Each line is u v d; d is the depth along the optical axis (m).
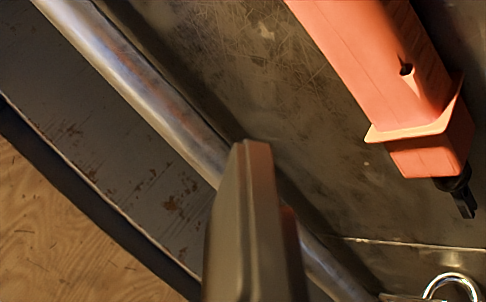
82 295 0.271
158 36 0.221
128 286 0.292
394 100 0.112
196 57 0.214
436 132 0.107
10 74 0.252
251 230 0.056
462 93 0.127
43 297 0.254
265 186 0.065
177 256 0.311
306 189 0.255
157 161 0.311
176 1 0.186
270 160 0.071
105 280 0.283
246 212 0.060
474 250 0.191
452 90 0.115
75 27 0.193
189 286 0.346
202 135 0.225
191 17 0.189
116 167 0.291
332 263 0.270
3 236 0.244
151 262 0.329
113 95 0.296
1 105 0.273
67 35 0.198
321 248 0.267
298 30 0.155
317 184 0.241
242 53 0.188
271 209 0.060
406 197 0.194
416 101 0.108
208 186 0.335
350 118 0.176
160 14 0.202
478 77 0.118
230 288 0.053
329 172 0.222
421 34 0.108
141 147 0.305
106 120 0.291
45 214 0.264
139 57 0.210
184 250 0.315
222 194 0.078
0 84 0.247
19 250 0.249
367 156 0.189
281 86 0.190
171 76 0.248
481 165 0.145
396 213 0.211
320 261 0.265
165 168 0.315
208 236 0.085
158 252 0.333
